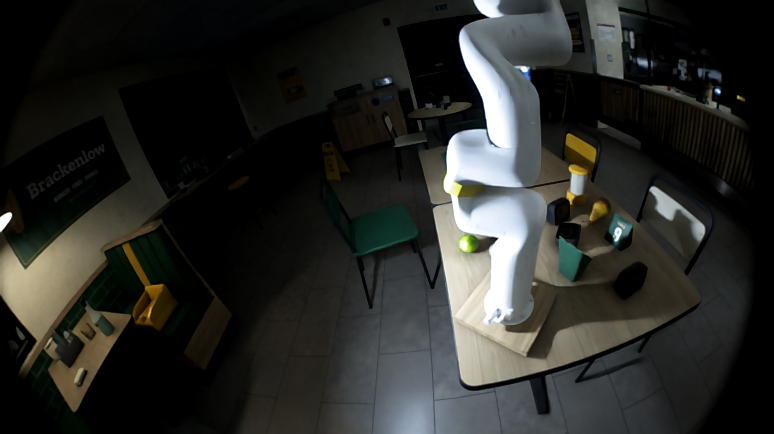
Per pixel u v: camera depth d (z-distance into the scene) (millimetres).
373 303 1708
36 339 657
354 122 4482
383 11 3739
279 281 2186
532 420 811
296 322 1732
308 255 2405
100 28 842
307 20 3625
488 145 356
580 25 2436
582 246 645
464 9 3563
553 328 489
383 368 1286
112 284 1566
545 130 3505
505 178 362
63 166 1123
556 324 494
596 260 584
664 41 1978
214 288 2365
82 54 915
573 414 743
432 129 4912
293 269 2281
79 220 1303
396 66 4346
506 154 340
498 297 521
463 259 775
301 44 4151
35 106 712
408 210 2581
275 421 1114
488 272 700
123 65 1659
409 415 1027
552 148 2905
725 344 421
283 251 2593
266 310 1910
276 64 4380
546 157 1173
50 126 927
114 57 1380
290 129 5171
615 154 2350
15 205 636
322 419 1096
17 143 599
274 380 1353
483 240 817
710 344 506
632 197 1676
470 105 2653
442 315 1473
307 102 4836
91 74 1269
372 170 3809
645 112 1937
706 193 1224
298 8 2874
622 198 1719
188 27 1874
